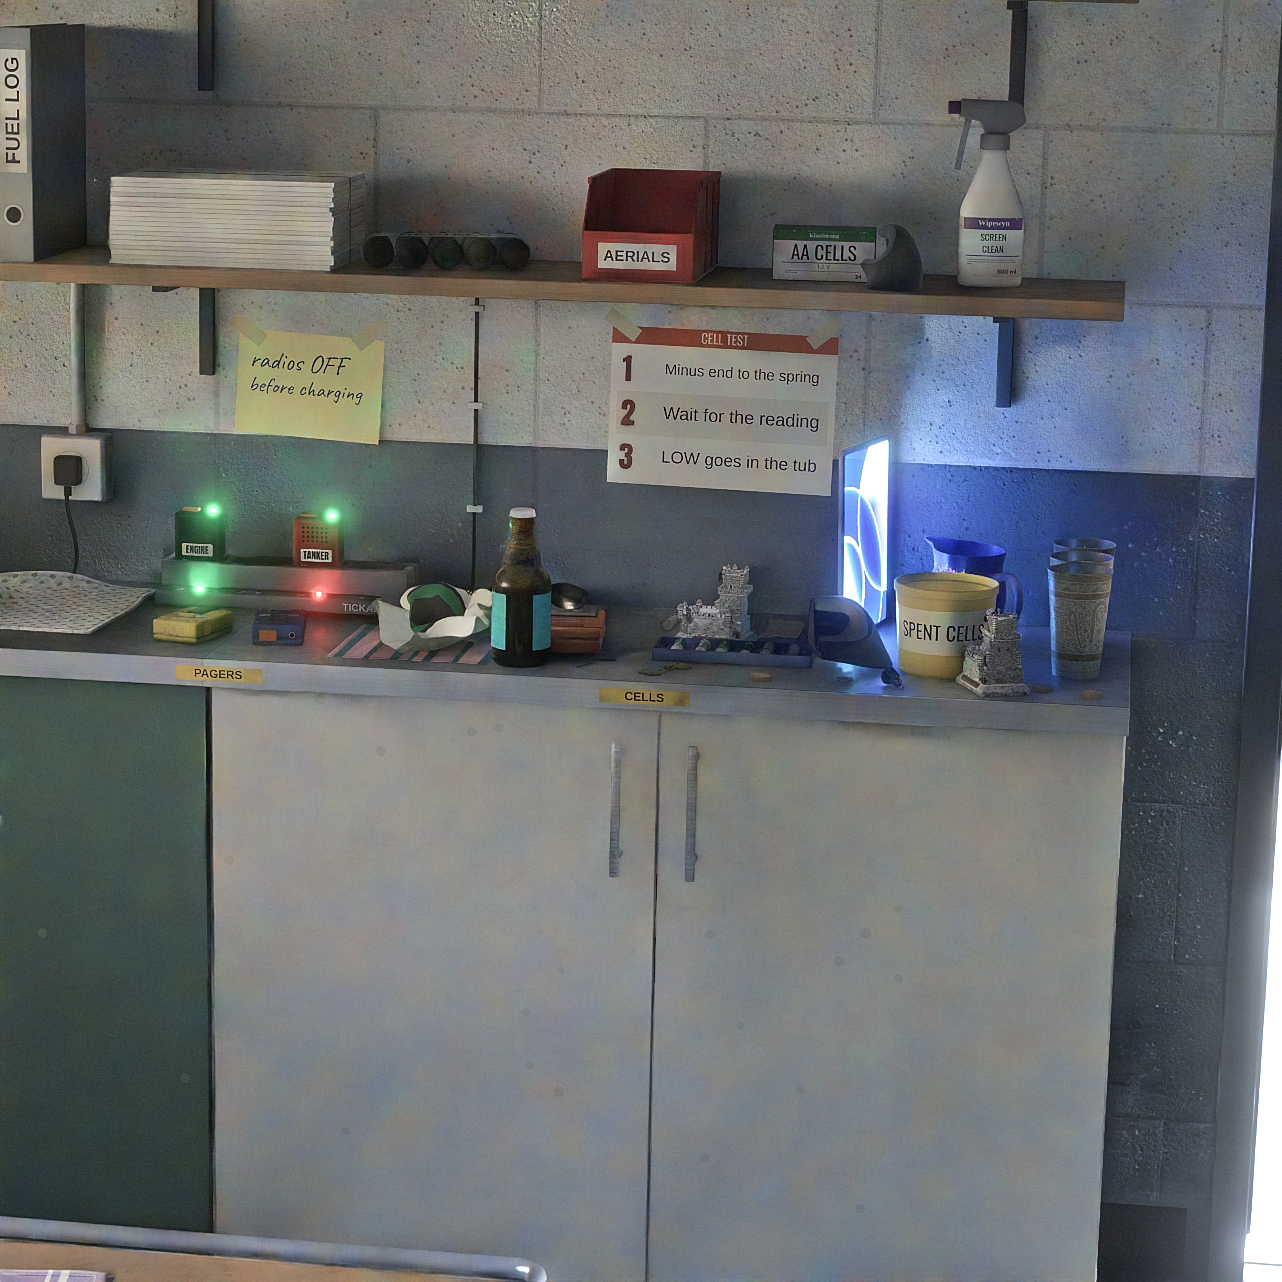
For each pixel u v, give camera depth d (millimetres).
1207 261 4219
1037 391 4285
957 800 3965
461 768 4049
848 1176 4082
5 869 4166
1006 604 4347
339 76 4337
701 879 4033
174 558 4383
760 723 3982
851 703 3932
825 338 4309
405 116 4334
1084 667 4026
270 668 4030
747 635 4185
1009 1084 4027
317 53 4335
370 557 4463
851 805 3986
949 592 3985
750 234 4300
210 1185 4217
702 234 4135
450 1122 4146
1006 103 4078
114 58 4377
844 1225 4096
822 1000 4041
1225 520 4283
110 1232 2695
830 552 4368
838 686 3965
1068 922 3976
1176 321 4240
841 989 4035
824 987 4037
